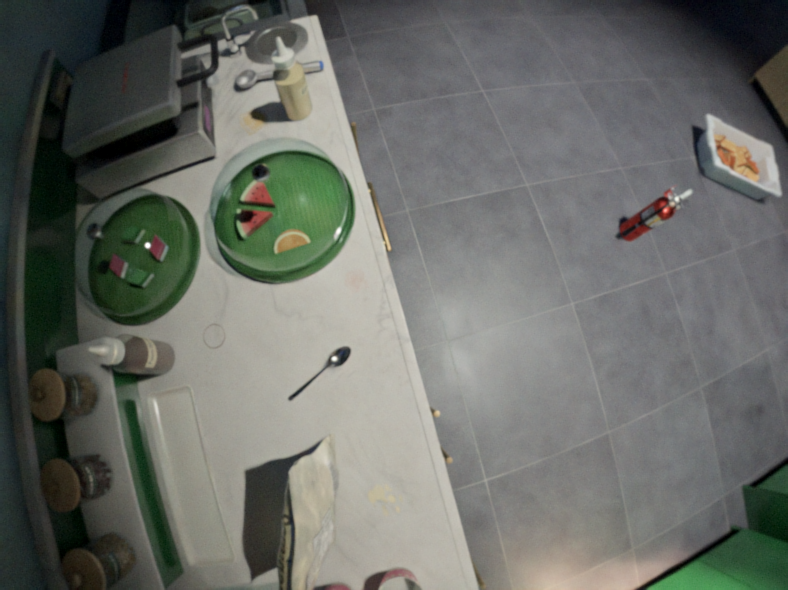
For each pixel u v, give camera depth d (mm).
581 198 1659
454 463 1412
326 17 1913
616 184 1681
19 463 420
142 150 610
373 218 682
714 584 1017
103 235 535
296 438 600
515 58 1849
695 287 1570
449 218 1628
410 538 565
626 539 1323
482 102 1770
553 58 1860
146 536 485
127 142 593
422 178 1669
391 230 1614
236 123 730
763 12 2160
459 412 1455
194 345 631
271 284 656
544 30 1915
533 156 1704
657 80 1860
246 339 635
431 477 588
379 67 1817
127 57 554
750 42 2033
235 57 772
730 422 1424
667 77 1872
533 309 1544
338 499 579
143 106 525
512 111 1762
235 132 725
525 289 1562
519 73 1823
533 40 1890
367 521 571
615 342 1514
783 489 1129
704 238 1629
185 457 585
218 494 571
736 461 1381
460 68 1821
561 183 1674
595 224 1631
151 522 515
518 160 1697
